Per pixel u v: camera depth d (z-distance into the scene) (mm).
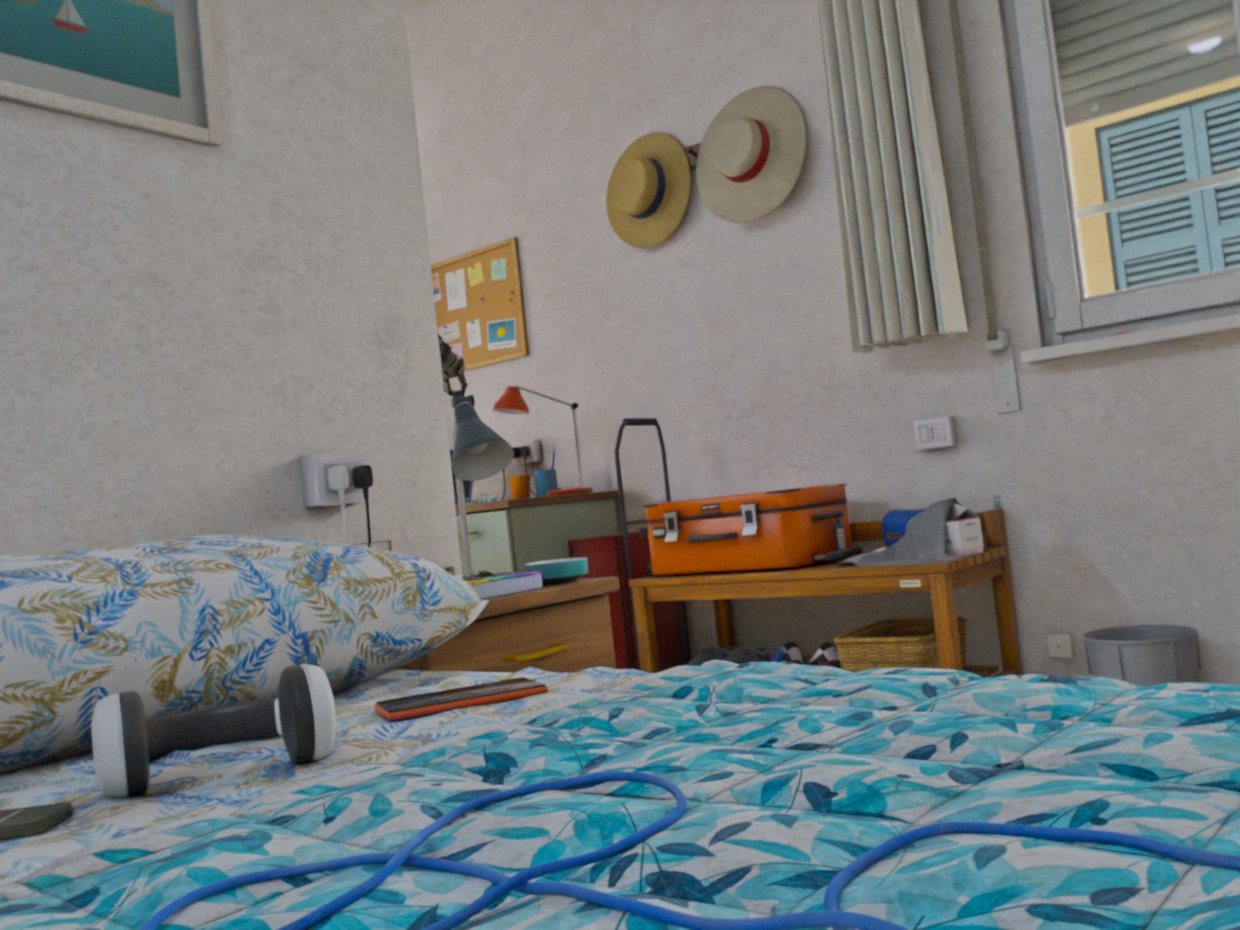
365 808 608
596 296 3679
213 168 1613
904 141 2766
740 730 717
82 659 897
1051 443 2740
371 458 1783
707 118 3366
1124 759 562
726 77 3317
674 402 3486
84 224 1451
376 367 1812
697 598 2909
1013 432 2800
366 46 1873
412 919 433
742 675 911
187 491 1524
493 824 549
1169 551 2575
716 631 3414
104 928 473
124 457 1459
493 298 3982
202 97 1603
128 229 1499
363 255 1817
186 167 1578
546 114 3795
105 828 666
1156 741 580
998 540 2777
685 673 958
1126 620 2642
